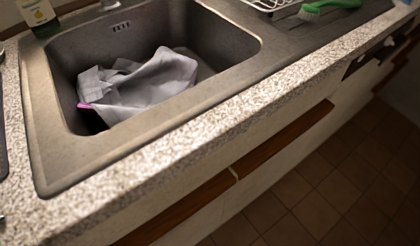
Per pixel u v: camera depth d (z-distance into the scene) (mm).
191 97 342
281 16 510
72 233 242
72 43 527
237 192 702
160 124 311
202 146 292
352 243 960
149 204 362
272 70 374
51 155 284
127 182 261
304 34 458
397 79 1374
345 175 1181
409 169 1171
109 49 596
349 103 908
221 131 303
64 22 530
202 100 338
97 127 528
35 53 447
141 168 272
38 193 249
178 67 561
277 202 1111
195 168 376
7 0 462
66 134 306
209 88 354
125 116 478
